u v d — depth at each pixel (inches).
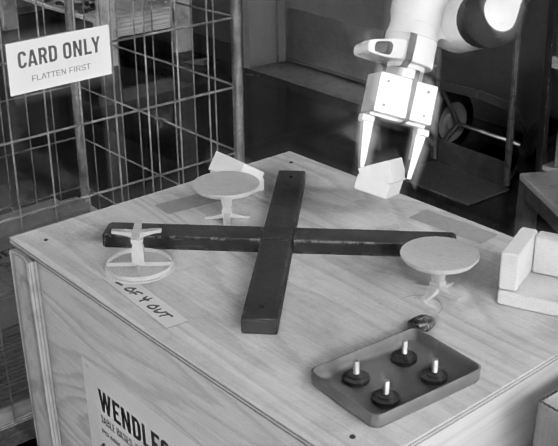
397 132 155.26
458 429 47.30
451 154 139.50
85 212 96.66
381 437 44.83
